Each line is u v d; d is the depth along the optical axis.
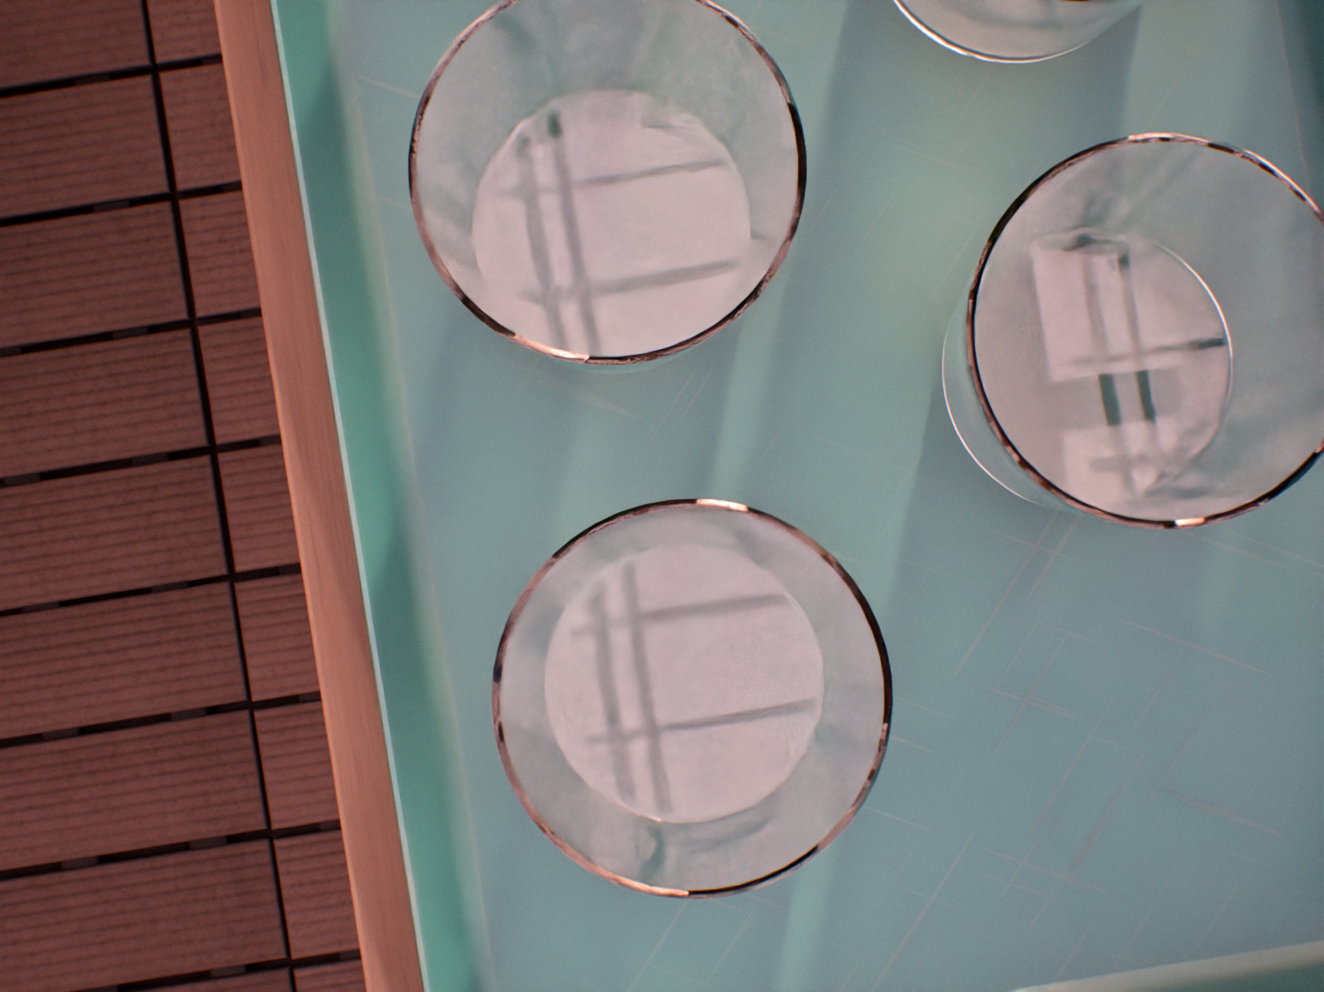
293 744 1.488
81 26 1.503
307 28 0.604
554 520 0.609
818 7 0.614
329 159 0.604
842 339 0.611
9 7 1.503
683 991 0.606
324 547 0.612
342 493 0.613
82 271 1.497
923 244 0.612
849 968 0.606
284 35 0.595
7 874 1.513
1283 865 0.607
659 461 0.610
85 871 1.485
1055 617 0.609
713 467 0.610
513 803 0.607
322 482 0.613
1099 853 0.607
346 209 0.607
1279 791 0.608
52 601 1.492
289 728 1.488
